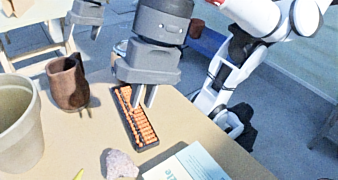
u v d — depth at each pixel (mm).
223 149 654
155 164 585
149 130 670
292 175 1401
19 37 2329
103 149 597
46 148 567
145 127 662
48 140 588
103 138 626
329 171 1451
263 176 596
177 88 1974
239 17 347
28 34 2406
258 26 358
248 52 837
